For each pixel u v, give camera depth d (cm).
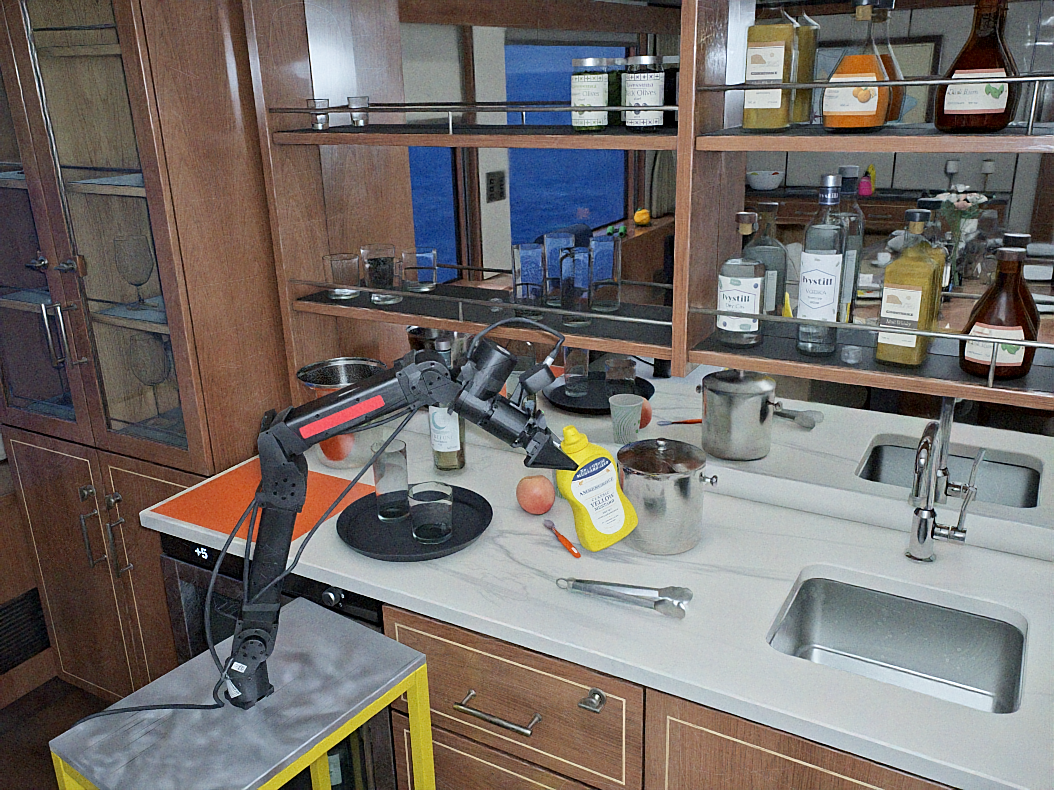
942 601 150.7
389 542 169.3
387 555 161.1
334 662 147.9
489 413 131.0
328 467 203.9
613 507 136.1
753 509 178.7
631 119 161.9
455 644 153.9
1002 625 146.8
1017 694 135.1
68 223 201.8
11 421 237.3
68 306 207.6
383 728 170.3
